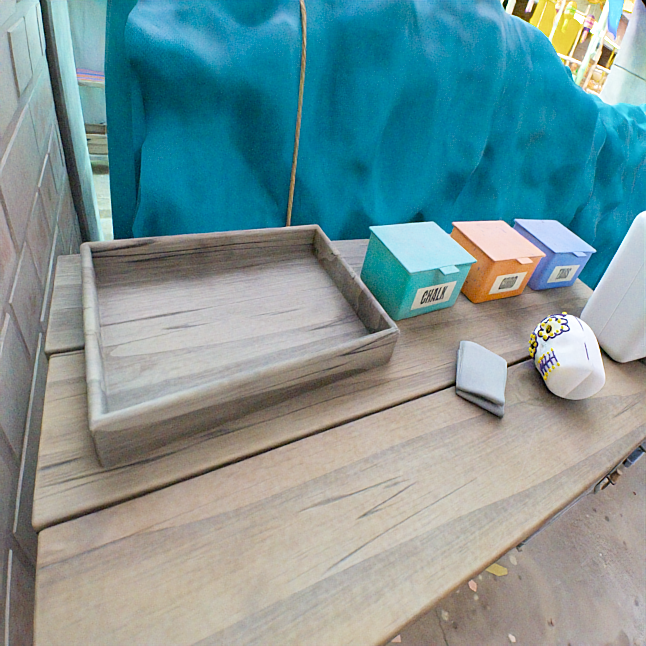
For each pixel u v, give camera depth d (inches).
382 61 24.25
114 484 9.68
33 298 17.78
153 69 17.95
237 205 24.55
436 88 26.61
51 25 25.14
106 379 11.39
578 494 13.24
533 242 23.21
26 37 20.25
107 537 8.82
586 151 38.08
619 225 50.92
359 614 8.95
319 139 26.04
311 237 19.20
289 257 18.83
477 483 12.38
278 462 11.19
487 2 28.32
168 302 14.43
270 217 26.23
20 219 16.81
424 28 25.73
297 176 25.76
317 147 26.06
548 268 22.70
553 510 12.36
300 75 22.49
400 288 16.71
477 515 11.55
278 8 21.14
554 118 36.89
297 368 12.12
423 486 11.81
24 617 12.02
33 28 21.95
